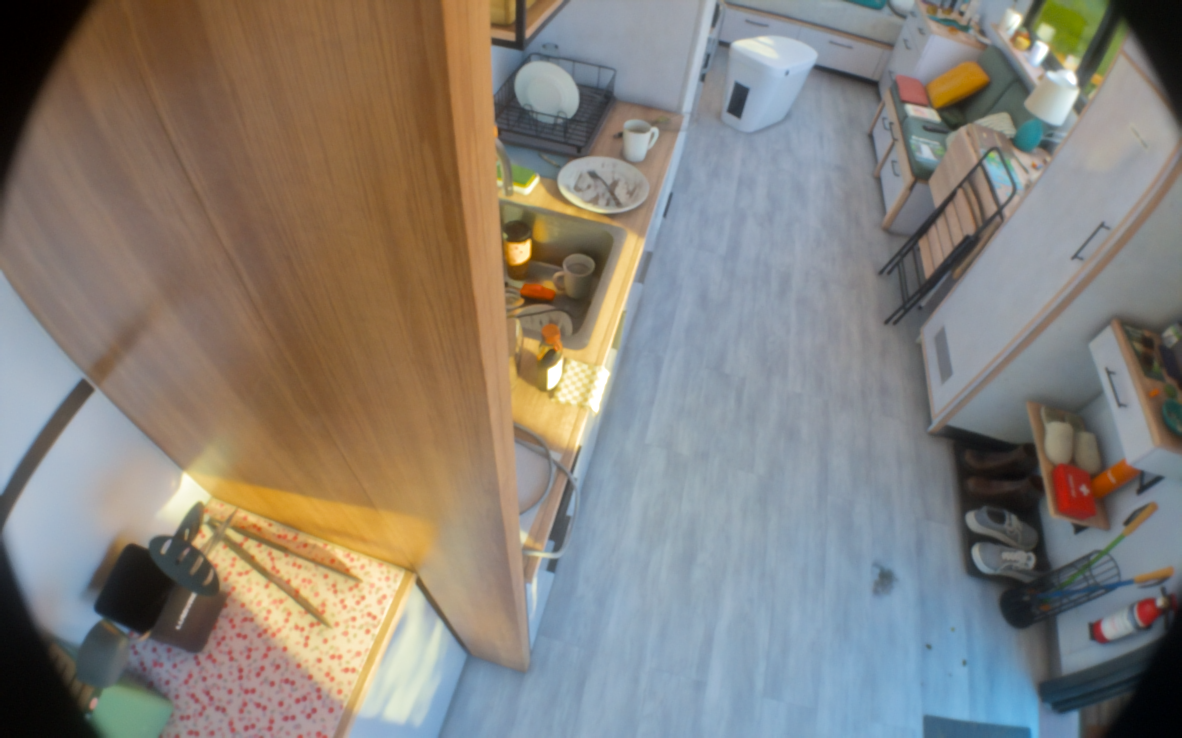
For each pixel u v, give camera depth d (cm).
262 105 22.8
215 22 19.9
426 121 21.6
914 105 322.0
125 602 69.5
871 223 315.6
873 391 238.5
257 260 32.0
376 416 44.6
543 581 130.3
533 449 101.8
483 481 49.3
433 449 46.7
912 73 349.1
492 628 110.3
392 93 21.0
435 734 142.0
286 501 75.8
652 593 177.7
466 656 159.6
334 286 32.0
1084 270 150.6
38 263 41.3
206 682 72.7
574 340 119.3
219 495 87.5
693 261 278.4
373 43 19.4
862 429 225.6
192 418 59.5
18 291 47.9
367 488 60.1
